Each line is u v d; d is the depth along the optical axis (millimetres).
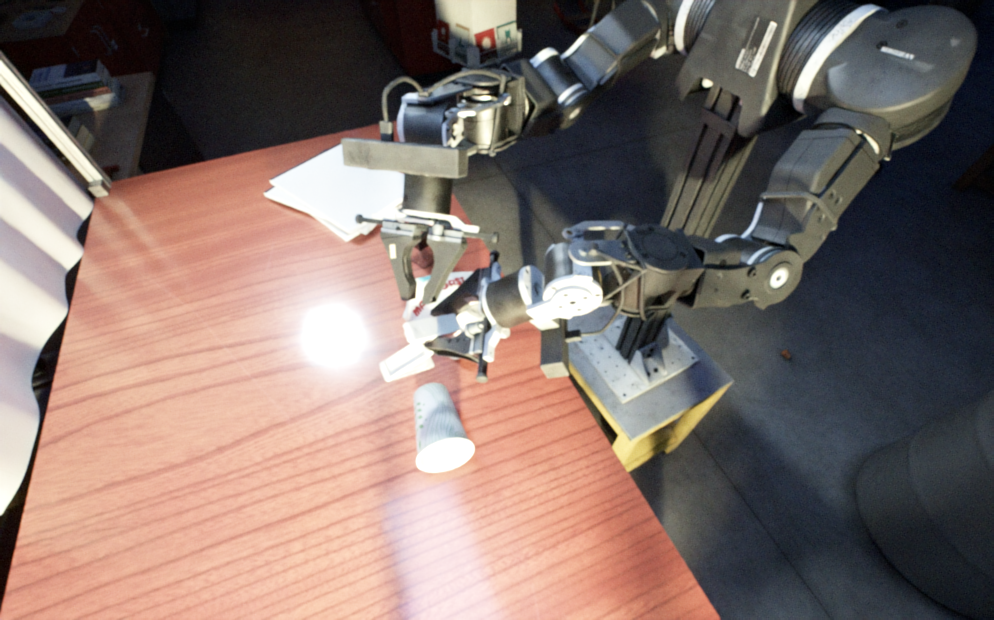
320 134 2655
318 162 1028
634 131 2646
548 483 589
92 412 661
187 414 658
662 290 417
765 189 2268
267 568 529
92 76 1542
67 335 753
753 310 1760
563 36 3614
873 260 1933
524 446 622
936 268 1899
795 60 450
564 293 394
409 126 447
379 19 3229
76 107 1578
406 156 403
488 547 541
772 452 1392
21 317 709
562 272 392
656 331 970
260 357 721
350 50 3467
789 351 1634
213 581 521
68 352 731
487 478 594
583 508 569
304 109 2857
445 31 2277
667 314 913
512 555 535
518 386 683
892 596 1147
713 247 423
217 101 2938
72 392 683
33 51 1996
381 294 807
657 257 399
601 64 569
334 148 1066
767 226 475
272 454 618
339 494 582
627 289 431
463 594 510
